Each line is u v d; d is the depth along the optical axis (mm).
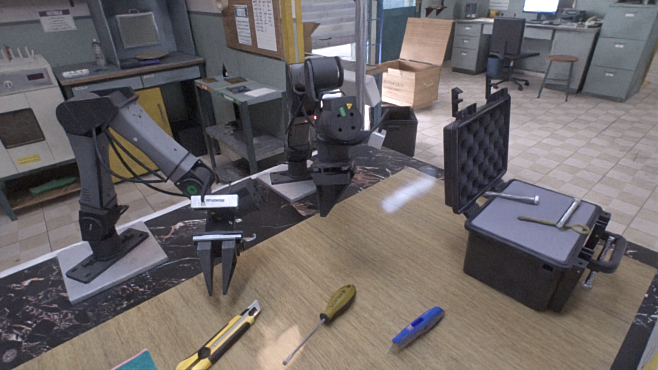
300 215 1036
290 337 681
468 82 5125
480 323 694
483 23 4994
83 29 2735
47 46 2633
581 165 2830
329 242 924
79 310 753
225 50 2491
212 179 773
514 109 4047
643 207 2301
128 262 859
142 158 2801
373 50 4813
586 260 656
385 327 693
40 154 2317
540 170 2779
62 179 2651
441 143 3285
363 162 1320
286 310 737
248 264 861
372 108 3256
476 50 5245
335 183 655
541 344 649
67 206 2537
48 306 764
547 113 3901
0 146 2169
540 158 2959
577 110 3959
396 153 1379
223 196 705
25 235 2249
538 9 4842
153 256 876
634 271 798
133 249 901
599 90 4271
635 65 3930
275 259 874
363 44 1316
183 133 3024
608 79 4165
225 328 683
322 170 653
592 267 657
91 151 704
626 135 3319
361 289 781
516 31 4304
